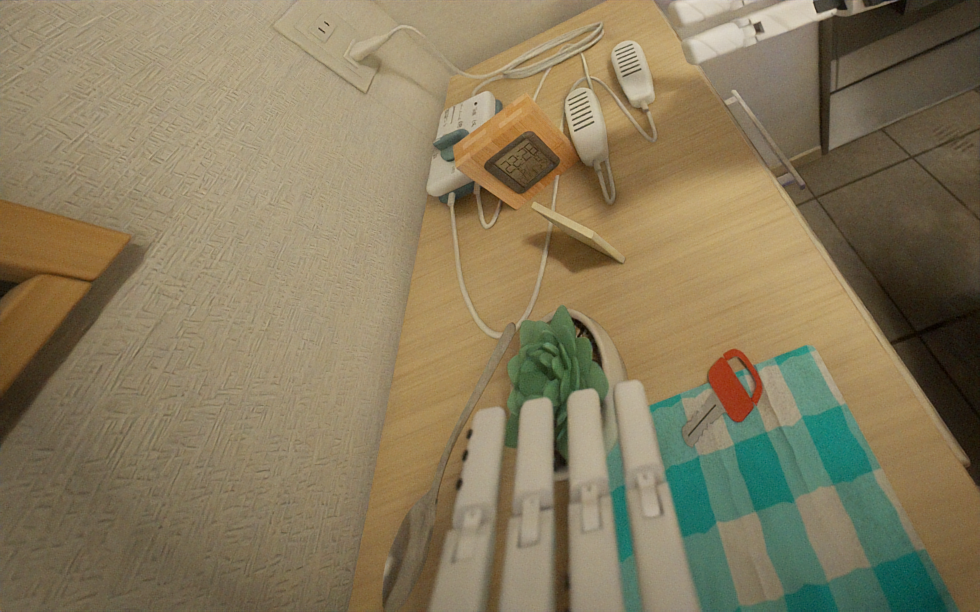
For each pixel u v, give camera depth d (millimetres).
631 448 124
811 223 958
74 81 204
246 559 184
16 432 146
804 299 216
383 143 393
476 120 400
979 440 635
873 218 914
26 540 139
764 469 177
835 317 205
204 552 173
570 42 500
